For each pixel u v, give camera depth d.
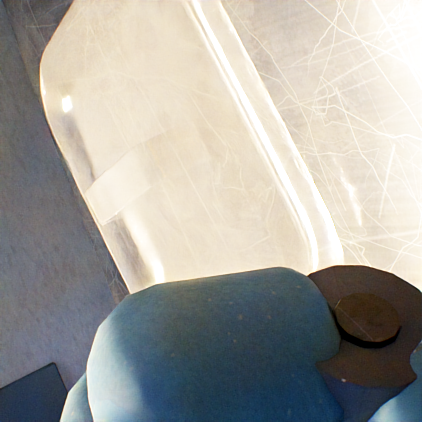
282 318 0.059
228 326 0.058
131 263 0.422
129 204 0.398
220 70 0.295
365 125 0.246
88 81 0.383
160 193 0.368
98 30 0.357
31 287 0.898
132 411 0.056
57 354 0.910
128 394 0.056
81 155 0.422
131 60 0.344
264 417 0.057
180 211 0.359
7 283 0.884
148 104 0.346
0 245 0.882
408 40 0.219
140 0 0.320
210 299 0.059
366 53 0.234
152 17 0.318
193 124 0.324
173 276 0.389
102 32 0.355
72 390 0.072
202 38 0.296
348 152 0.257
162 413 0.055
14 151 0.892
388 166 0.245
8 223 0.887
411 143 0.233
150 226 0.388
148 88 0.341
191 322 0.057
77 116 0.408
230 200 0.323
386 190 0.249
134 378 0.056
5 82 0.888
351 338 0.059
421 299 0.063
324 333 0.059
